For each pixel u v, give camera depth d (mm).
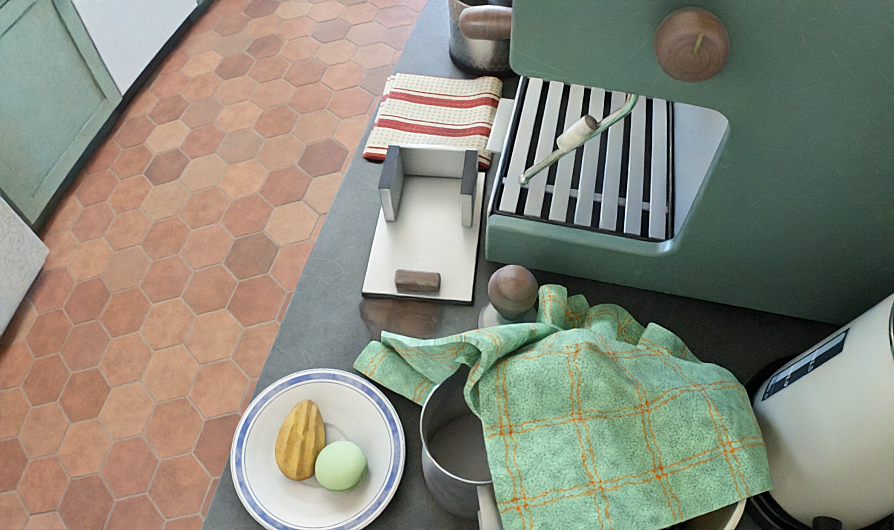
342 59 2207
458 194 627
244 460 464
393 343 447
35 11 1499
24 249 1532
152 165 1935
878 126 325
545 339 414
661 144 574
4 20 1387
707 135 445
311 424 473
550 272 578
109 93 1914
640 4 309
